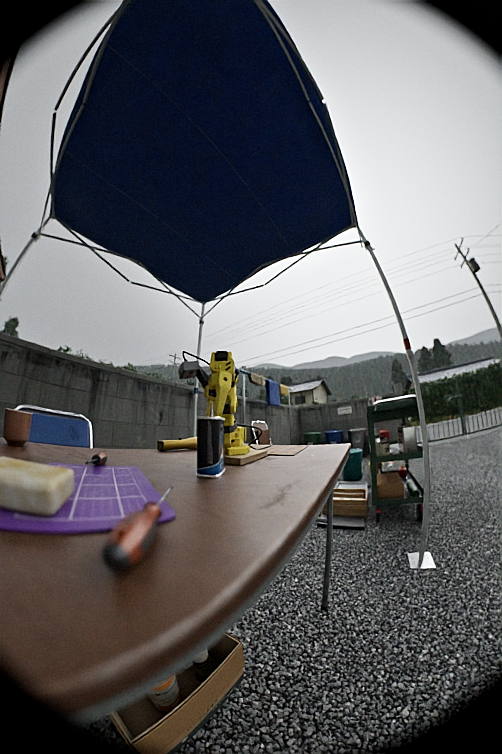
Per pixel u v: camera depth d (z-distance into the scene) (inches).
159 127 17.30
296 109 16.79
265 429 110.35
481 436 67.59
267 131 21.12
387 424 122.10
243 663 6.14
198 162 26.02
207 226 42.53
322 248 45.49
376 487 37.76
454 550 14.07
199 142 21.94
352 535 33.28
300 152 24.75
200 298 76.58
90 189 23.96
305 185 31.83
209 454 11.76
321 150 23.85
